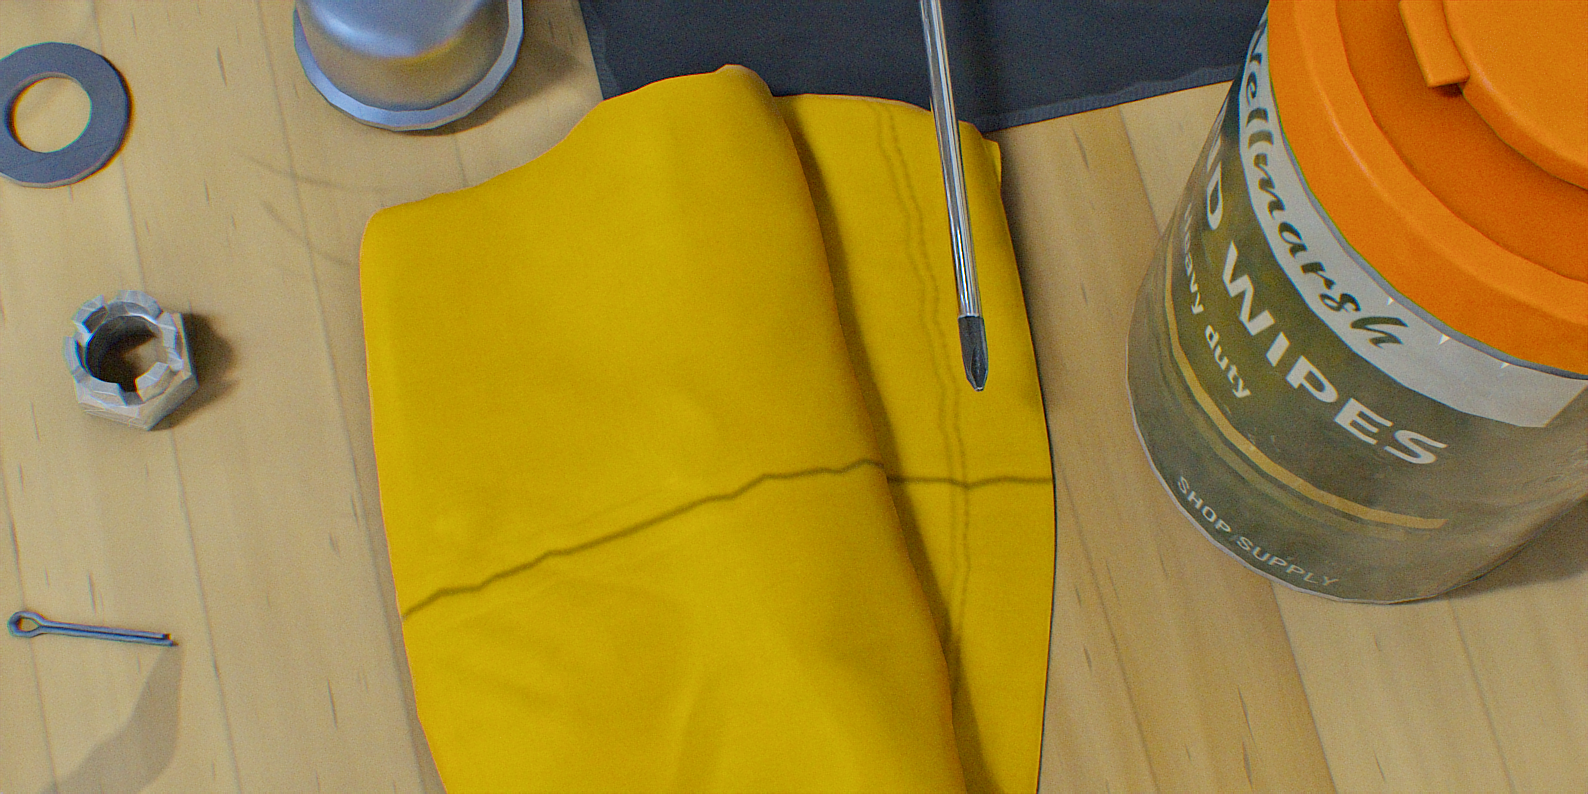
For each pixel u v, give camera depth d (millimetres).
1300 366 485
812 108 612
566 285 590
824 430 573
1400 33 421
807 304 585
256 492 589
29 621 578
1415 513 518
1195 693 585
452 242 594
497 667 561
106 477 589
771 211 588
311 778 570
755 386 571
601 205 588
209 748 571
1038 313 611
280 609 581
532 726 556
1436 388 455
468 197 600
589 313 586
